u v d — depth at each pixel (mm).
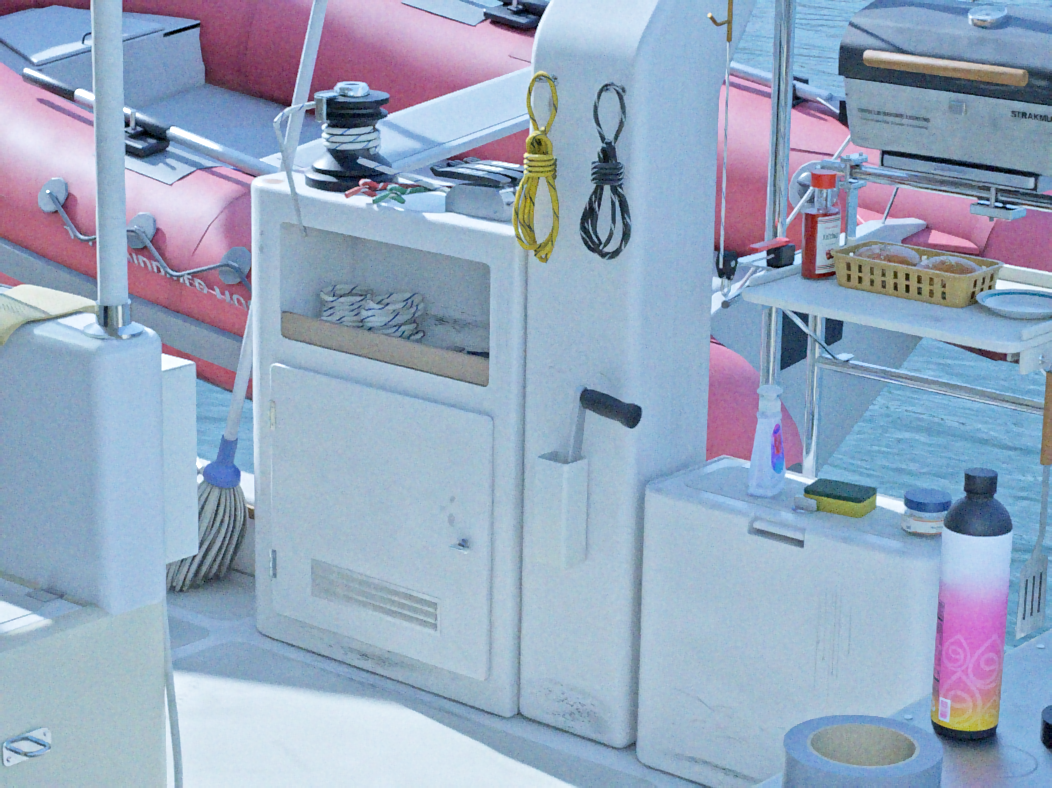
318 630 4574
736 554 3956
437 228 4215
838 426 5507
